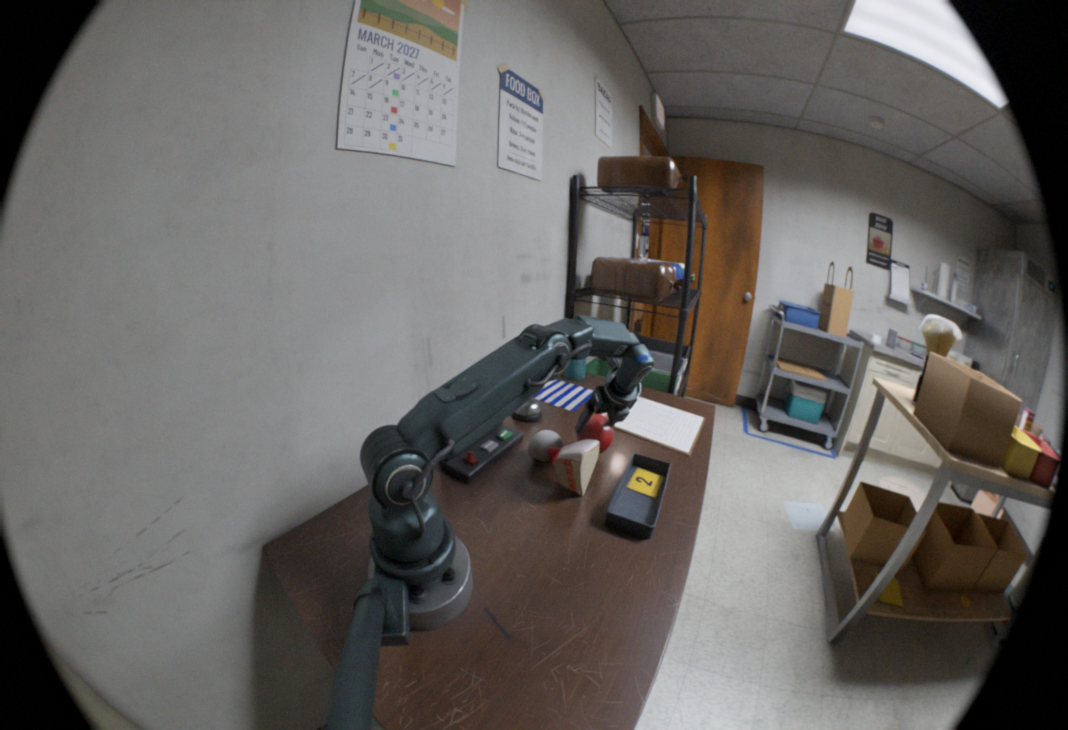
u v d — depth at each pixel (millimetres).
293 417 445
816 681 525
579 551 473
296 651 446
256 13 191
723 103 1760
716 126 2091
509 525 526
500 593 401
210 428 321
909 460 1319
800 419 2030
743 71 1255
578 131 1032
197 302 283
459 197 657
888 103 693
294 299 415
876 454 1542
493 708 249
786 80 1135
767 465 1796
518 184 818
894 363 1332
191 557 281
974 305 829
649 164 933
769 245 2154
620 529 511
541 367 383
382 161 481
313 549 422
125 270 178
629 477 638
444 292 687
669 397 1007
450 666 294
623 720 228
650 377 1355
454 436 331
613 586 408
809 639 693
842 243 1731
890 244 1417
